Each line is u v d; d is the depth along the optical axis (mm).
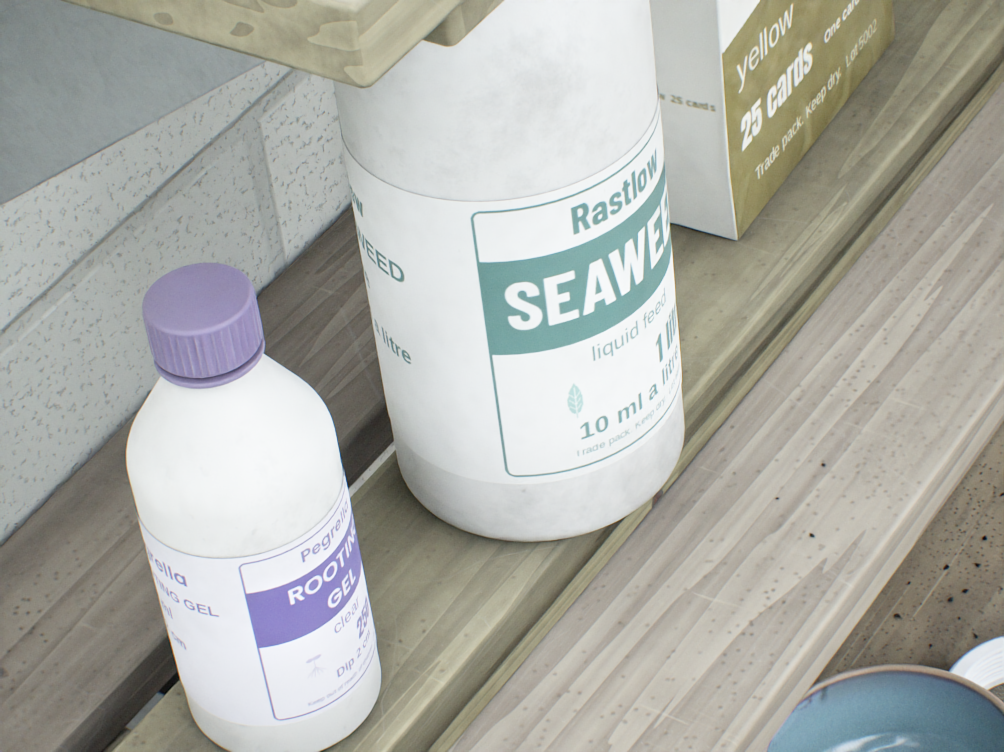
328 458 735
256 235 943
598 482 827
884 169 967
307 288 946
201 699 777
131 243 885
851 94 998
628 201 774
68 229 855
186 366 707
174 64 661
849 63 989
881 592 1379
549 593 843
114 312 888
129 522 867
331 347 921
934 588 1377
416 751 801
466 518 839
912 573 1387
